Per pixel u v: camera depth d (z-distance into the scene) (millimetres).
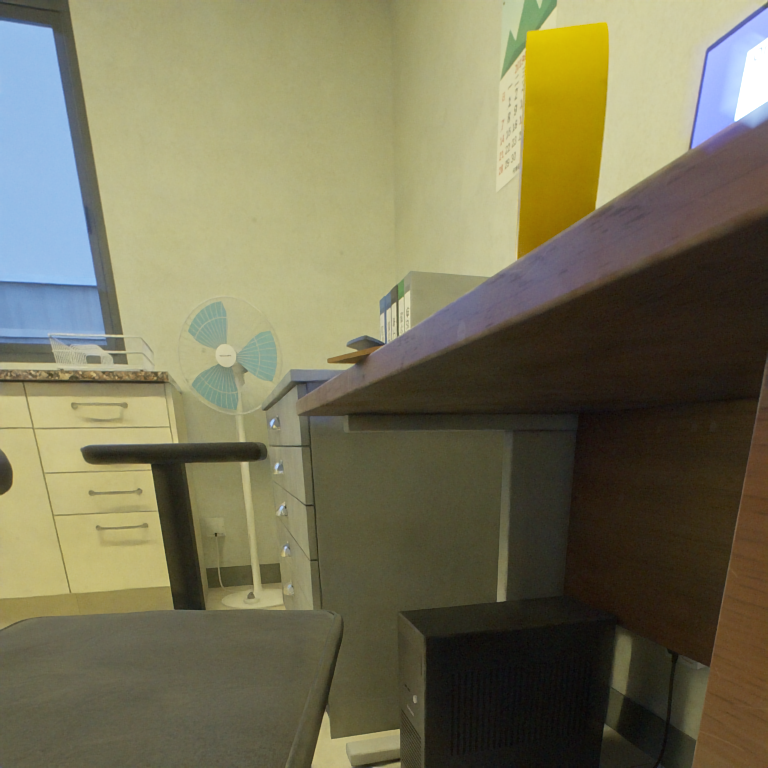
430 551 1274
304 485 1152
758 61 661
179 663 570
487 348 321
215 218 2347
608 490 1052
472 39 1677
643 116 1080
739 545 176
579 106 248
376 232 2528
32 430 1930
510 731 1059
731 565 179
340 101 2336
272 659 576
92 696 482
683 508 881
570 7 1245
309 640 637
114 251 2289
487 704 1025
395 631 1314
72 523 2057
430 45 1964
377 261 2566
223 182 2315
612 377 483
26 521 2014
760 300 219
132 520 2109
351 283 2566
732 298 215
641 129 1088
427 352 360
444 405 816
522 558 1187
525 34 1413
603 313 237
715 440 809
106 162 2192
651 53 1045
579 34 252
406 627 1042
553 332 277
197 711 461
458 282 1625
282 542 1890
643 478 959
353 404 763
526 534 1171
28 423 1921
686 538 882
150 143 2211
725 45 699
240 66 2211
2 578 2051
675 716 1181
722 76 705
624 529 1021
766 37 651
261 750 408
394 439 1171
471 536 1290
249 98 2251
